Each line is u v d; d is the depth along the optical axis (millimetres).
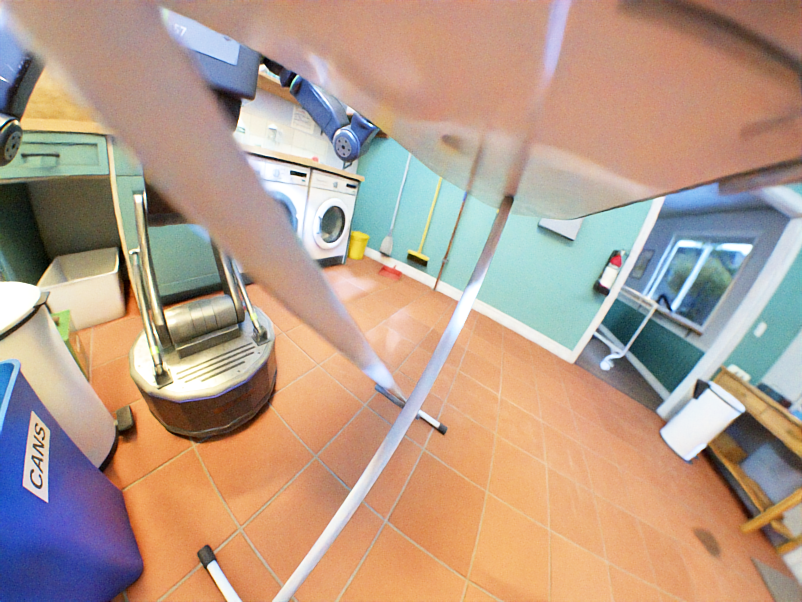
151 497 353
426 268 2430
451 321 360
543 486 657
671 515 476
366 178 2541
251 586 299
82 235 725
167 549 285
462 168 347
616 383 1607
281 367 918
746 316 648
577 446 856
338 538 446
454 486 637
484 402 1043
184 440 515
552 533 495
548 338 1821
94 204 730
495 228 398
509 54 72
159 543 286
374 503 550
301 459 611
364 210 2691
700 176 58
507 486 653
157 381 405
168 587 229
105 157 475
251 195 50
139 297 434
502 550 458
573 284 1585
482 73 95
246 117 1271
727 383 713
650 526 457
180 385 440
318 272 92
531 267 1783
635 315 2618
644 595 262
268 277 71
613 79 52
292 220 1474
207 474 470
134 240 697
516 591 357
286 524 441
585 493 624
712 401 678
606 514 535
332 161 2205
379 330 1396
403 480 632
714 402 663
